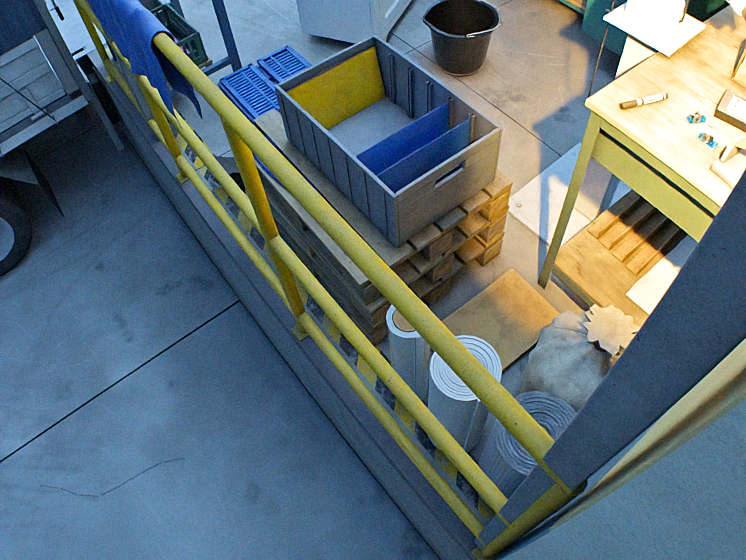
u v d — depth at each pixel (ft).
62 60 8.869
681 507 1.444
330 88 6.212
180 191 8.424
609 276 6.051
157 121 7.061
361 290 5.527
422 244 5.596
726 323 1.097
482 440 5.761
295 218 6.190
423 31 9.483
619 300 5.886
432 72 8.872
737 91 4.396
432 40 8.531
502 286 6.631
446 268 6.289
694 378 1.278
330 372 6.285
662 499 1.513
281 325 6.953
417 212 5.352
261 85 8.309
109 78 9.434
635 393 1.536
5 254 10.679
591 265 6.142
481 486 3.768
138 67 5.524
